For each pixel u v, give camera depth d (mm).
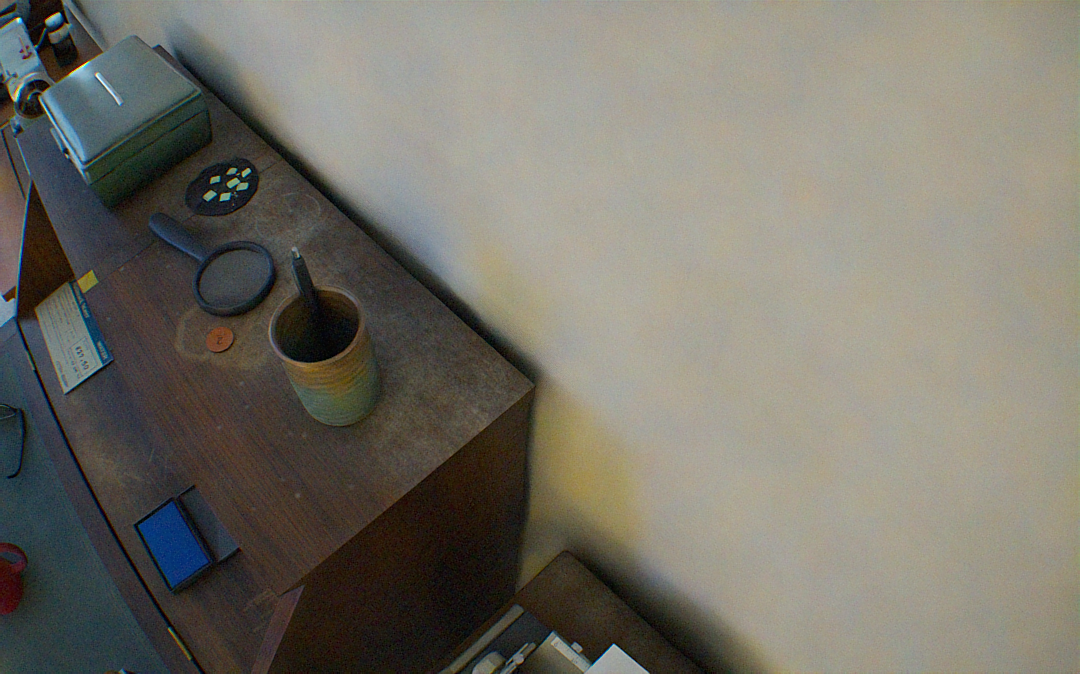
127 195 676
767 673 630
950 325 250
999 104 179
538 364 585
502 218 481
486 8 350
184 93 664
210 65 794
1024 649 301
